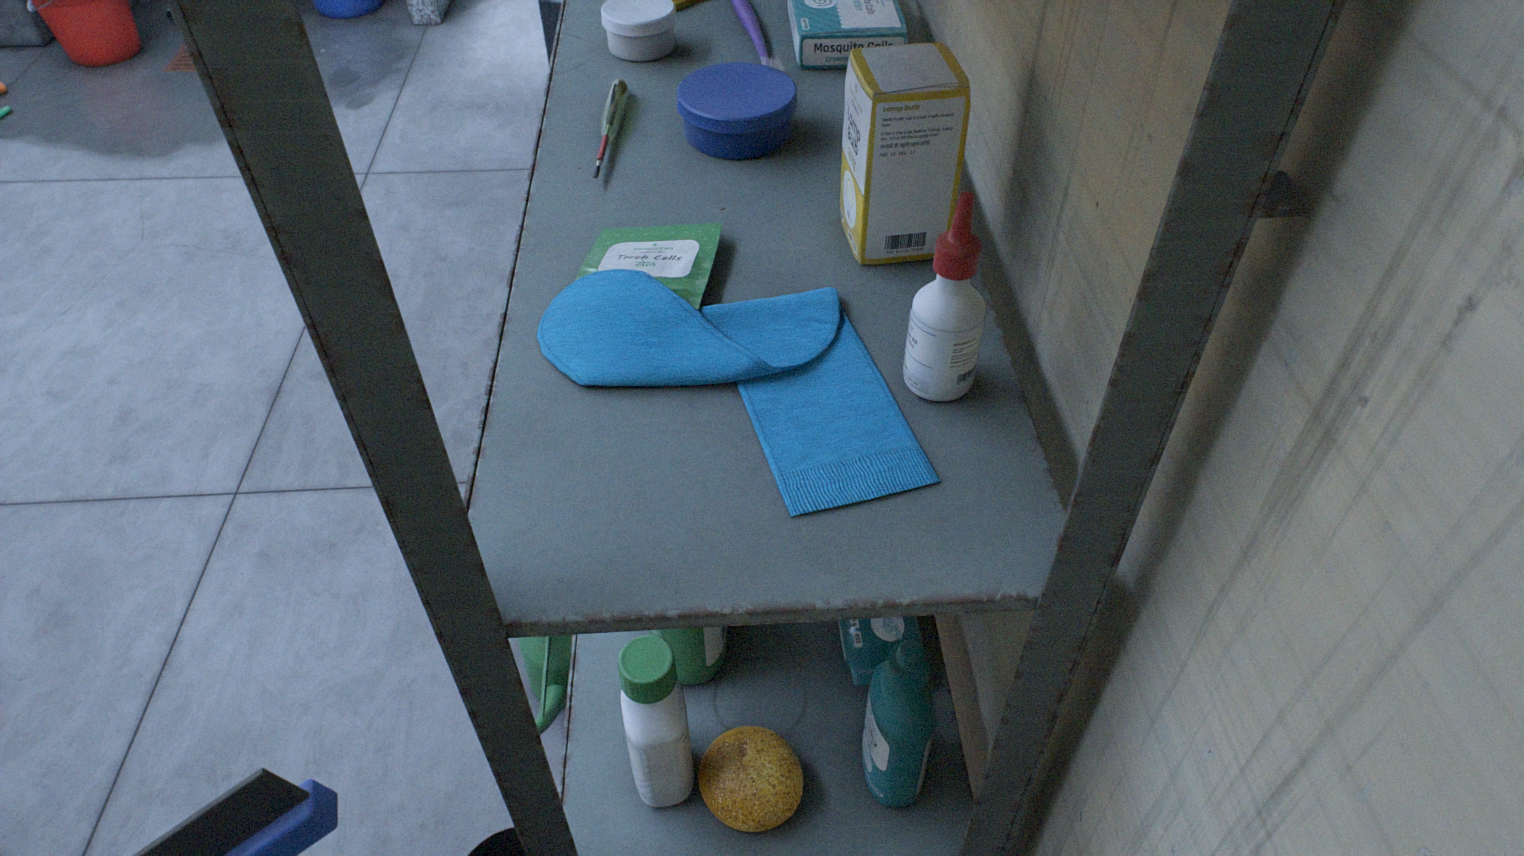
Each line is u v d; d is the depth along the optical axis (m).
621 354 0.560
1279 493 0.351
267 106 0.271
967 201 0.478
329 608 1.842
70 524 1.979
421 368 2.301
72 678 1.742
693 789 0.730
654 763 0.670
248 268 2.563
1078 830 0.578
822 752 0.750
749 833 0.708
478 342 2.366
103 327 2.397
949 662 0.902
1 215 2.719
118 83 3.243
